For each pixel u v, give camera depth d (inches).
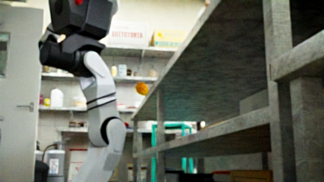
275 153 27.28
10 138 142.17
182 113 118.85
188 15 233.27
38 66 149.87
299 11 40.98
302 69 22.72
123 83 216.60
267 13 29.42
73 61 66.55
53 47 64.10
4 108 143.90
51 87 208.85
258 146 60.67
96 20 68.77
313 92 24.11
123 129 69.57
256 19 43.19
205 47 53.30
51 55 63.70
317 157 23.24
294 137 24.73
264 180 42.84
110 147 67.39
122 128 69.44
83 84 72.65
